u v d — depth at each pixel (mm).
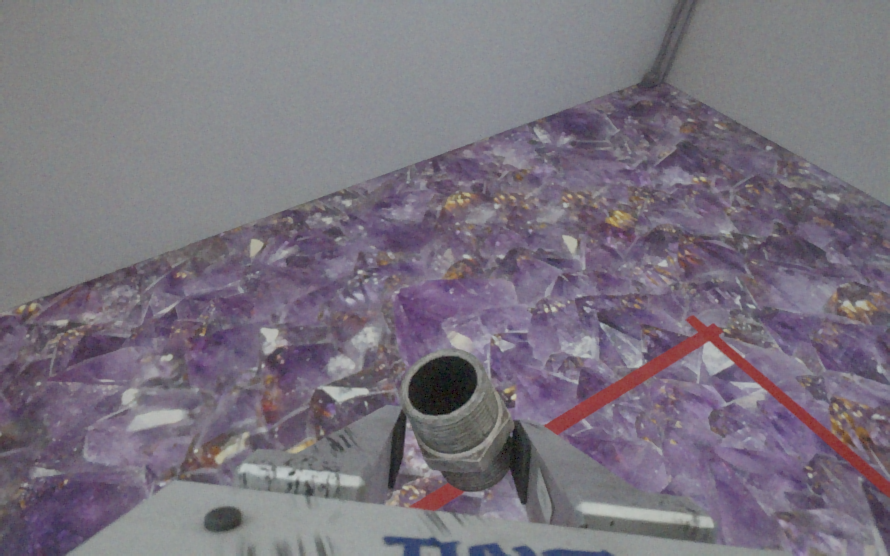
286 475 104
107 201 482
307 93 517
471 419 162
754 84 700
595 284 531
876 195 625
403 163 658
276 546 78
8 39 362
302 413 432
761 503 385
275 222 592
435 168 664
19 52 371
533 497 150
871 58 577
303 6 456
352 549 79
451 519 93
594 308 510
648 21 726
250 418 428
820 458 408
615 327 494
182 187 514
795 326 496
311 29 474
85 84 407
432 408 194
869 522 376
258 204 579
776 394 446
